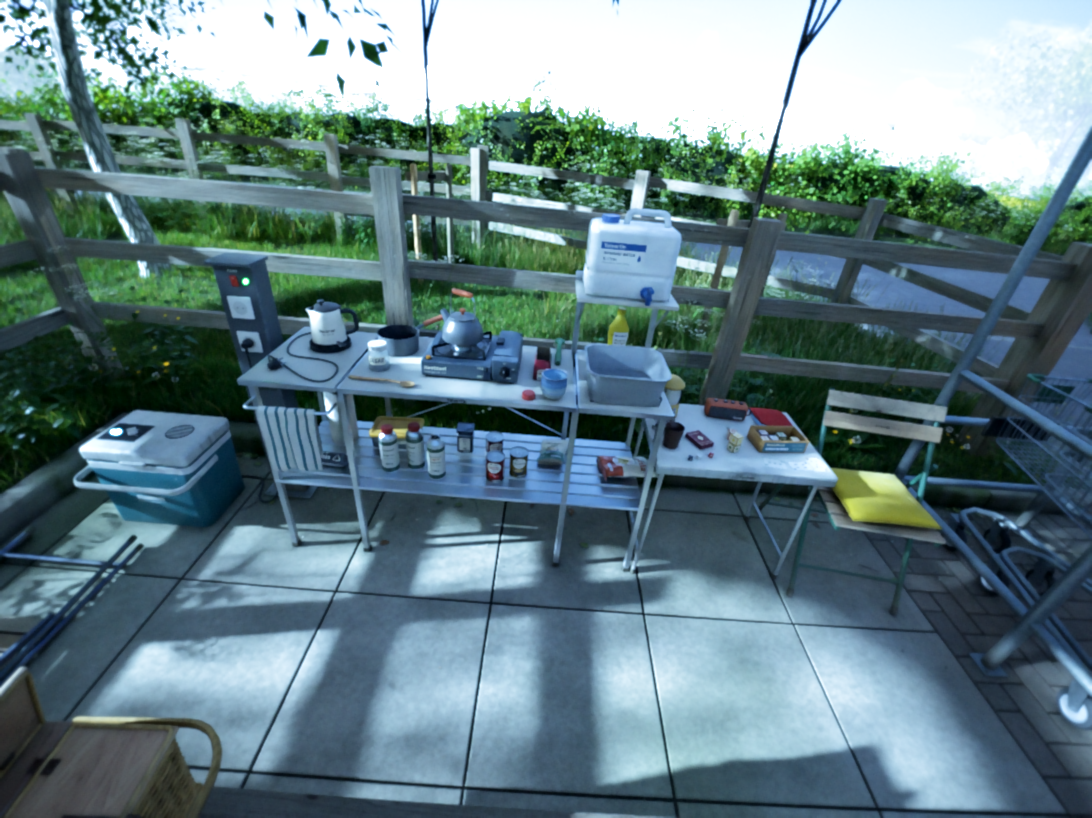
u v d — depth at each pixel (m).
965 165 42.221
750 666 1.671
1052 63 31.206
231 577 1.805
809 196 10.358
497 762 1.354
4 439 2.175
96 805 0.693
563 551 2.060
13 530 1.884
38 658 1.480
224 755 1.308
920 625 1.874
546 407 1.560
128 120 10.372
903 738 1.496
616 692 1.555
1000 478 2.657
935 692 1.636
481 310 4.345
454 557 1.982
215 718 1.385
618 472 1.902
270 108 10.402
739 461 1.718
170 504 1.930
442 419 2.656
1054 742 1.517
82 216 5.250
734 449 1.751
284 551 1.933
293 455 1.609
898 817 1.309
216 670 1.504
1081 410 3.770
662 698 1.551
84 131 3.854
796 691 1.605
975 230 10.709
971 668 1.726
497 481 1.864
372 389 1.552
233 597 1.733
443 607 1.774
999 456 2.855
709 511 2.361
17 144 10.511
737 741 1.454
